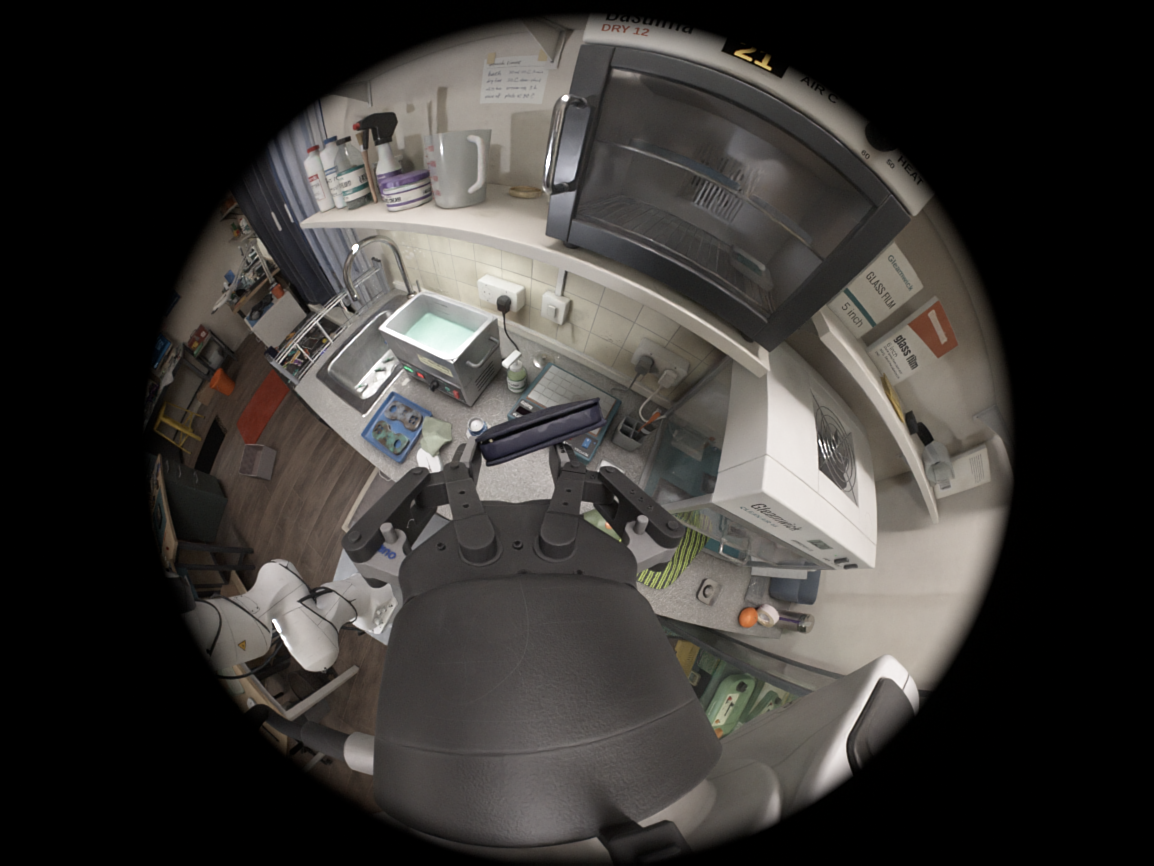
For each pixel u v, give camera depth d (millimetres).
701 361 559
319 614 244
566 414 241
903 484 366
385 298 724
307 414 1224
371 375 774
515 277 566
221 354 852
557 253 232
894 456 375
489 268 562
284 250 522
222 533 607
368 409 565
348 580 408
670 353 576
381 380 777
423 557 64
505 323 733
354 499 1152
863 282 166
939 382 165
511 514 91
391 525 72
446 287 685
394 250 473
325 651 196
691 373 608
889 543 349
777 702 324
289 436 1125
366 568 61
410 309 496
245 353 1144
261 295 1036
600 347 682
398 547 71
